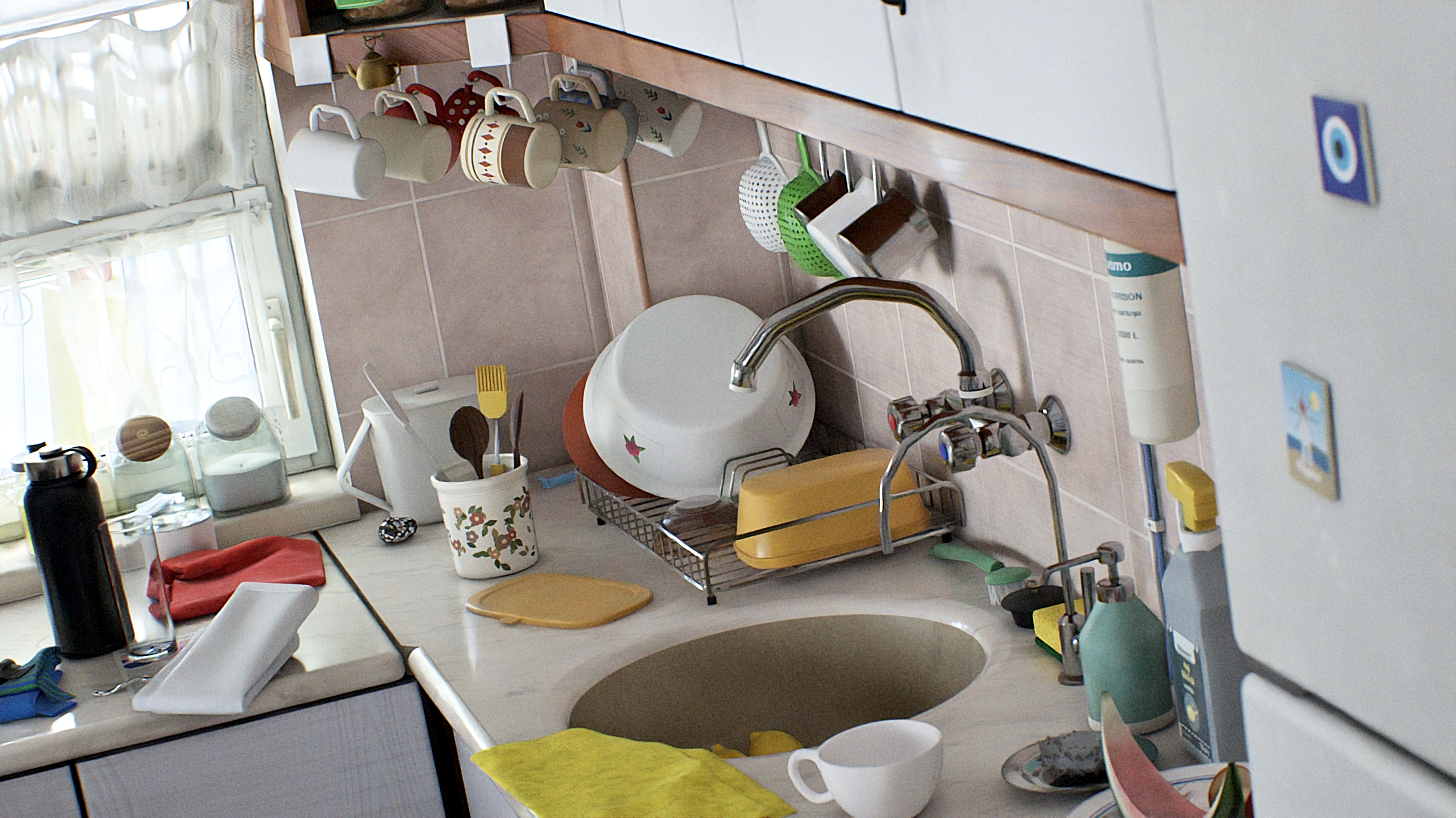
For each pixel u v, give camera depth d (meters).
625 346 3.741
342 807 3.478
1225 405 1.732
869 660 3.352
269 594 3.478
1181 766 2.737
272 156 4.034
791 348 3.830
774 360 3.725
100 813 3.397
